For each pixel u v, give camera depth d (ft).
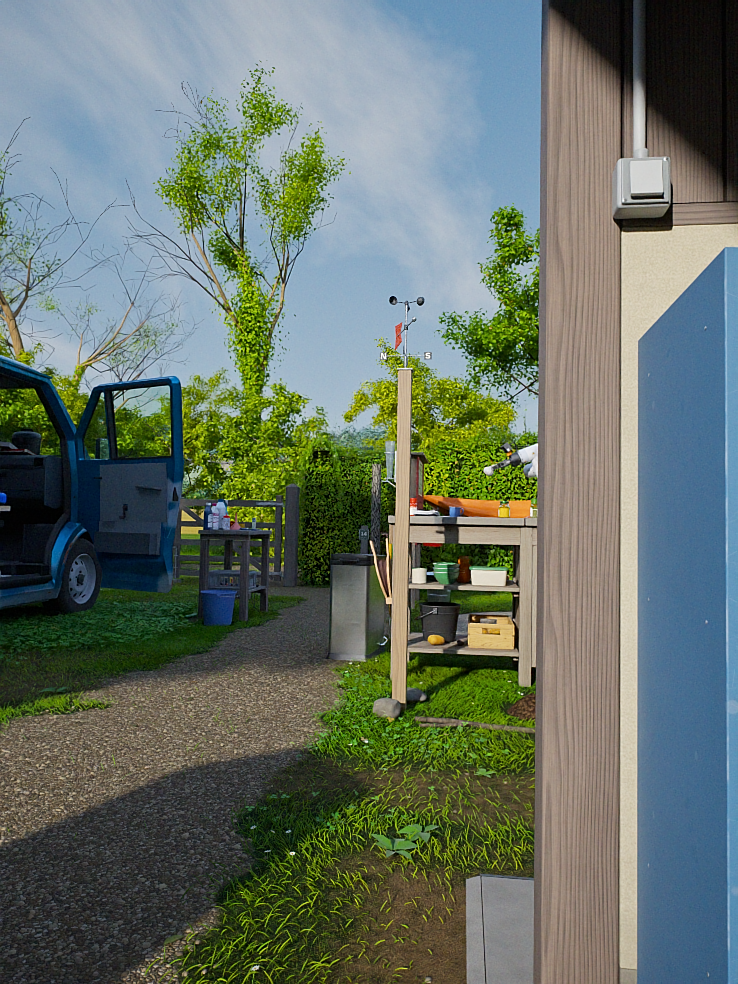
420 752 8.254
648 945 2.787
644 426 2.961
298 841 5.815
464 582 12.695
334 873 5.352
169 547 16.458
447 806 6.554
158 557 16.430
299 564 30.235
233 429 52.663
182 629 16.926
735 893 1.969
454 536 12.072
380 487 28.175
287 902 4.929
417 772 7.583
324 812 6.481
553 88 3.224
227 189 60.078
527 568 11.876
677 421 2.500
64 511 18.031
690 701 2.315
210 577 19.720
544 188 3.306
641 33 3.117
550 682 3.087
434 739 8.626
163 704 10.171
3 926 4.571
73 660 13.223
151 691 10.943
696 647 2.263
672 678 2.517
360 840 5.921
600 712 3.054
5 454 17.901
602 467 3.108
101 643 14.317
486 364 66.978
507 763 7.932
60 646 14.071
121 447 46.407
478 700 10.792
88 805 6.509
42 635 15.113
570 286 3.167
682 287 3.111
